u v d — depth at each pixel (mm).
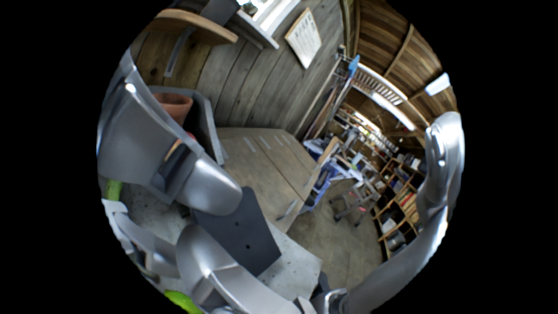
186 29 84
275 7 251
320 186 1556
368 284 68
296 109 1093
